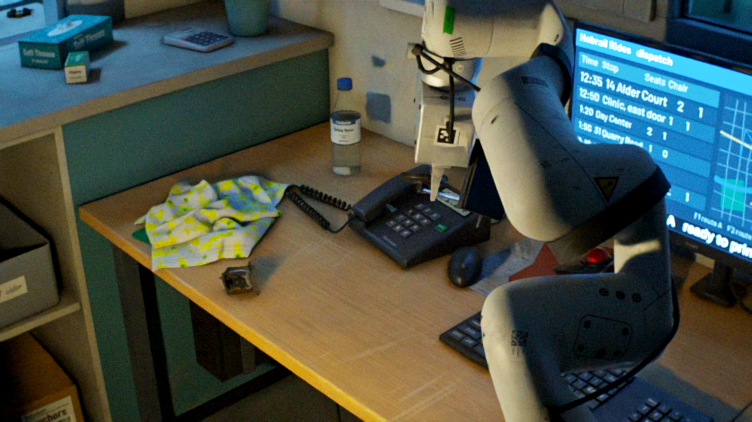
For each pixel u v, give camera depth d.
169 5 2.561
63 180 1.944
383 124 2.271
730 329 1.517
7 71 2.105
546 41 0.984
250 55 2.157
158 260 1.744
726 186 1.399
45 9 2.412
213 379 2.414
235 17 2.267
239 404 2.559
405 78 2.165
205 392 2.409
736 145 1.365
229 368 1.971
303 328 1.546
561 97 0.946
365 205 1.809
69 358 2.265
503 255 1.753
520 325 0.776
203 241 1.774
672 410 1.303
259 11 2.267
